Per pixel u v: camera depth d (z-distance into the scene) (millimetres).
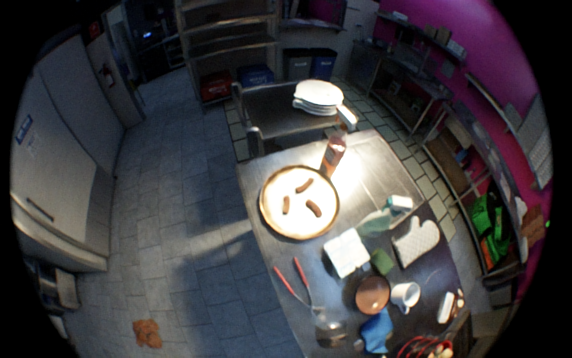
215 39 1846
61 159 651
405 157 2006
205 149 1960
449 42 971
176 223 1463
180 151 1942
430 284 447
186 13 1346
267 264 537
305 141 1143
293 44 2340
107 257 1104
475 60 817
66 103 678
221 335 947
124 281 1036
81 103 977
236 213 1559
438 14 932
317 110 885
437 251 525
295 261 526
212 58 2091
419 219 618
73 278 689
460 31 778
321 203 662
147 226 1408
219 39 1870
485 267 817
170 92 2774
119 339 594
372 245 569
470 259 1132
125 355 482
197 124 2206
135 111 2102
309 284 501
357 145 836
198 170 1799
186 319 981
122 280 1035
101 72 1228
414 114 2121
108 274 1015
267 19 1602
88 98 1113
